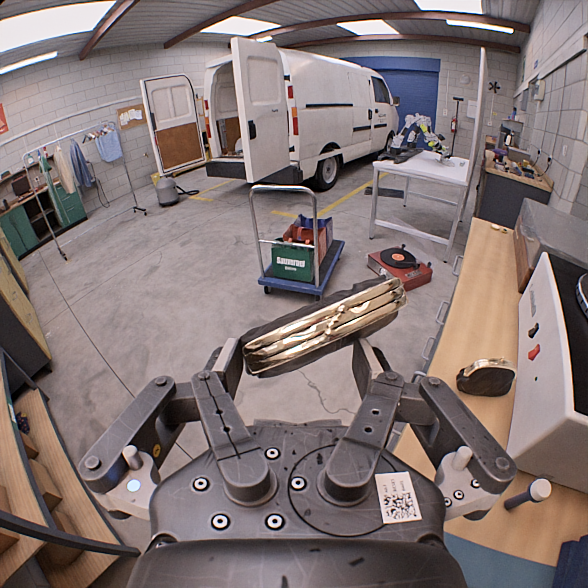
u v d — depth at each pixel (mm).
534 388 319
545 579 149
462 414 86
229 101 3546
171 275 2392
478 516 62
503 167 1746
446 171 2019
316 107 2909
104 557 635
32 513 437
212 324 1873
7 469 520
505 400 387
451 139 6018
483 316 548
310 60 2607
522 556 191
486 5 2010
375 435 75
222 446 69
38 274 2745
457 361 465
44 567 504
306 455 75
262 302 2025
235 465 62
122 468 67
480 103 1380
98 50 3077
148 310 2027
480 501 59
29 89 2448
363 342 146
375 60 5728
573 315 309
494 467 61
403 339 1672
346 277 2207
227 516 54
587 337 272
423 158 2410
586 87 798
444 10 2683
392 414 83
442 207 3372
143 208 3740
